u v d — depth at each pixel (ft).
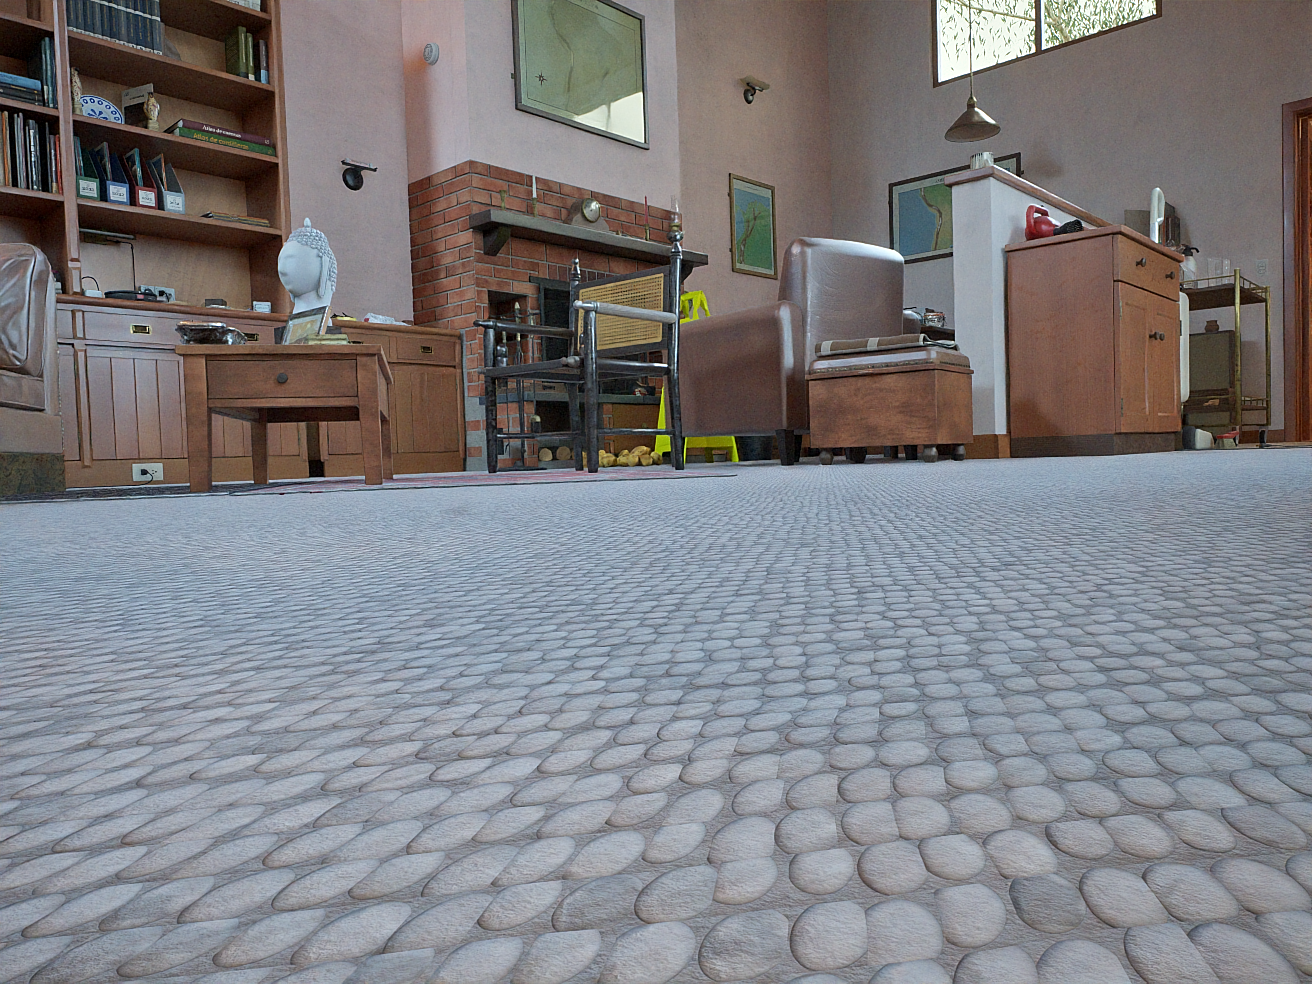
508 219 16.041
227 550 1.959
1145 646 0.759
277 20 14.365
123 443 12.640
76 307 12.222
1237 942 0.311
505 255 16.815
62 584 1.446
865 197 27.619
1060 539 1.619
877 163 27.297
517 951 0.320
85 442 12.279
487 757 0.531
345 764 0.527
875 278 11.808
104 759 0.551
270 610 1.110
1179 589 1.040
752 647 0.807
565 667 0.754
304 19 16.051
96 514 3.947
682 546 1.719
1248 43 20.947
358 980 0.305
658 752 0.530
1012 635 0.821
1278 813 0.415
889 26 26.817
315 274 9.030
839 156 28.138
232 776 0.513
